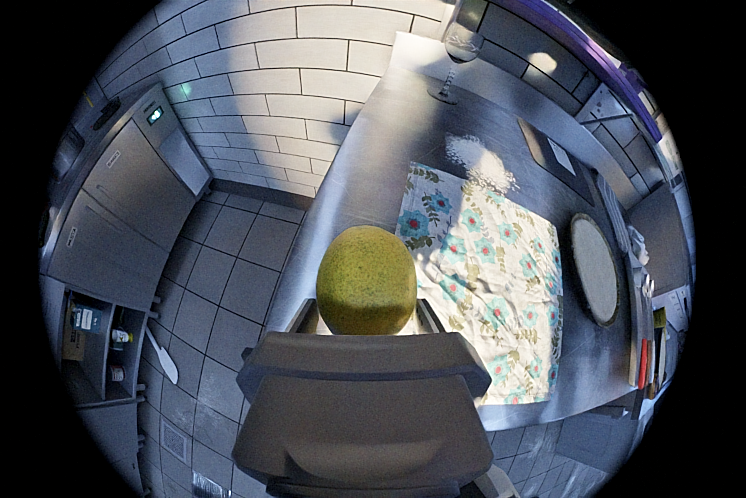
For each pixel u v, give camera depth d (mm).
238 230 1143
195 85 469
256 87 514
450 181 253
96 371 344
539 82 292
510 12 166
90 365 337
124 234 526
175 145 685
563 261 239
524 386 172
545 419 157
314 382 68
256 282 1055
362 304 124
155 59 283
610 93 171
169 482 429
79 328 293
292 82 498
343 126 648
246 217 1176
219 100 558
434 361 75
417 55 341
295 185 1046
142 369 734
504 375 177
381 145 264
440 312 194
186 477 511
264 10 252
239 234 1135
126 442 322
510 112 387
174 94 486
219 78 460
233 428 756
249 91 529
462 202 243
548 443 804
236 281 1041
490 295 206
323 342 86
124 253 542
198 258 1052
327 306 133
